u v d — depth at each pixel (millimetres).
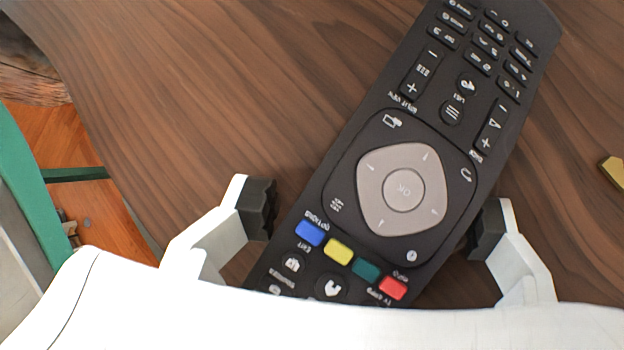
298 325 63
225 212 97
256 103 122
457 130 90
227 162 126
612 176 95
